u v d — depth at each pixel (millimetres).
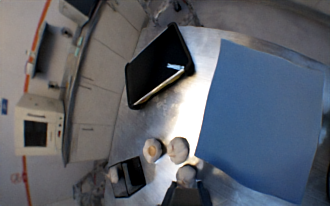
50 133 781
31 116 582
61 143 911
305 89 105
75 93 933
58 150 880
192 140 228
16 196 537
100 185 1094
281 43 653
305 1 374
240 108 181
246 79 180
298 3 462
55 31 888
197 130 226
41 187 921
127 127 343
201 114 226
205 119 215
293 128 115
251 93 172
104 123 1373
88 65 1001
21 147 494
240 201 152
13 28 429
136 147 310
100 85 1201
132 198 294
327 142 67
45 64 877
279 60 141
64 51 1072
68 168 1387
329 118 69
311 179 77
